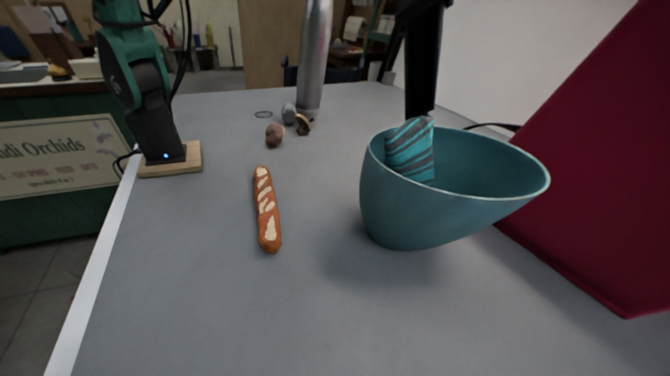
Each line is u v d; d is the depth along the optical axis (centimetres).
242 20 214.8
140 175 40.1
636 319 22.9
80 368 20.0
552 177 24.9
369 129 55.4
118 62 28.4
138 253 28.9
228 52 507.3
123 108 98.6
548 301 24.3
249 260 28.1
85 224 142.6
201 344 21.4
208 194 37.4
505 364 20.2
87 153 108.3
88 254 146.3
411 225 20.9
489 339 21.6
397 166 22.5
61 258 144.1
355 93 75.6
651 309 21.1
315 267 27.4
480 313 23.4
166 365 20.1
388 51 78.2
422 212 19.0
